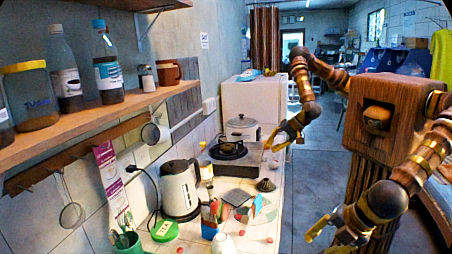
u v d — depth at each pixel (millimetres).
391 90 752
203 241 771
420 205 1845
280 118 1722
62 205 539
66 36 541
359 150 940
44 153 502
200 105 1444
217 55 1761
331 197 2137
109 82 507
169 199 844
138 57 841
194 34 1326
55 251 510
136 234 668
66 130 358
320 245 1608
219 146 1225
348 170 2574
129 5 685
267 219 850
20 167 443
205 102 1458
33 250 450
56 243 515
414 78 743
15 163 273
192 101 1322
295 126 806
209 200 945
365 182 947
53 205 514
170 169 837
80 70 595
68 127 375
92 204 638
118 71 523
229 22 2064
